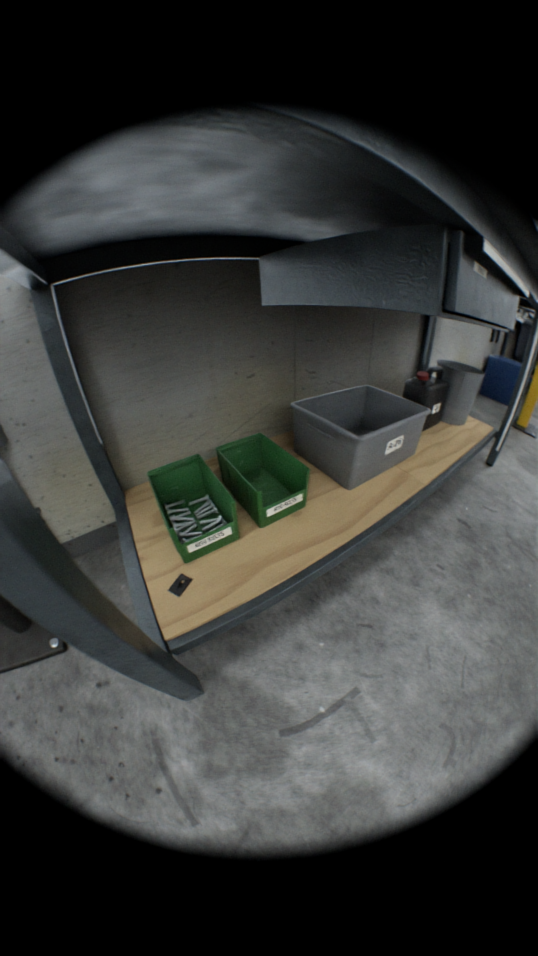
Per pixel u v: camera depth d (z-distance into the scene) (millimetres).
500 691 375
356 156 107
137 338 601
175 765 353
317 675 515
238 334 742
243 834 233
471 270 248
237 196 280
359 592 683
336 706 451
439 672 465
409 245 261
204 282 604
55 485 670
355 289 381
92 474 725
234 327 723
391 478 754
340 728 410
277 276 531
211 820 257
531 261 291
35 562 140
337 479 743
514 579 611
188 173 192
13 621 513
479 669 439
